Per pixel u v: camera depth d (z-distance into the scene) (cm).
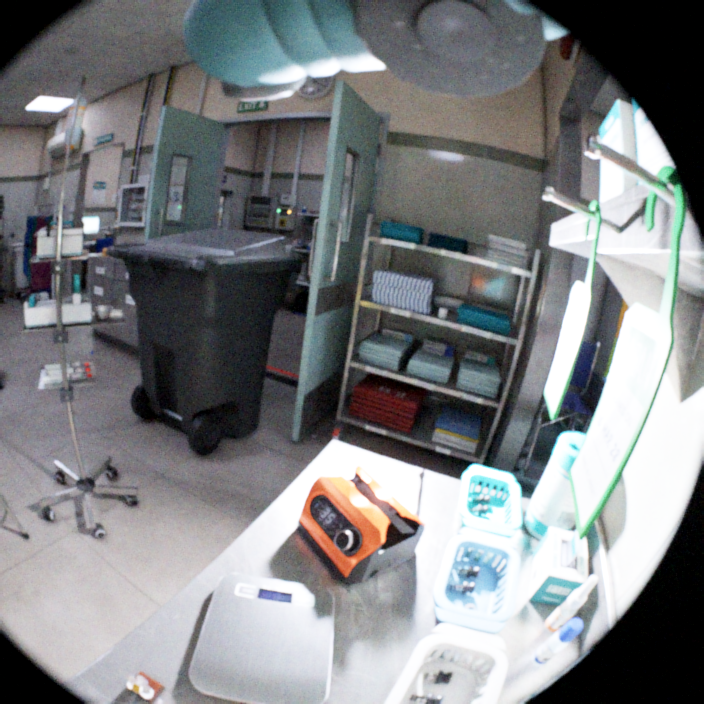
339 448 73.2
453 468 213.3
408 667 25.4
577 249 37.1
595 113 191.8
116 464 177.0
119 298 310.3
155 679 23.7
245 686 24.5
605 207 20.2
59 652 68.0
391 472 66.8
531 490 190.1
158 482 171.7
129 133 330.1
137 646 27.2
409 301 196.8
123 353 320.9
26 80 221.2
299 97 241.4
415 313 190.6
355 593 40.0
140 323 198.0
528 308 158.2
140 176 332.8
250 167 529.4
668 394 31.7
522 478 202.8
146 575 116.1
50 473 154.6
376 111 220.2
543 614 32.7
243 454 207.9
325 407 255.2
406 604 38.1
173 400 214.6
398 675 27.6
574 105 103.2
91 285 330.1
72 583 99.6
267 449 216.1
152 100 306.0
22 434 176.4
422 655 26.8
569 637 22.3
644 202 12.0
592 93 84.1
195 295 169.0
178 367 188.9
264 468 198.3
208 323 173.1
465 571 41.7
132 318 306.6
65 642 73.2
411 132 214.3
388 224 192.8
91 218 563.6
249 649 29.1
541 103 164.5
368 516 43.1
